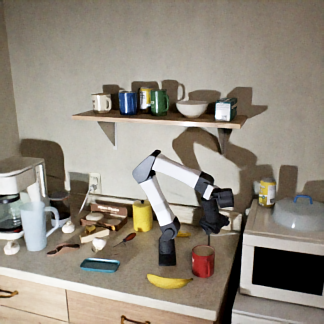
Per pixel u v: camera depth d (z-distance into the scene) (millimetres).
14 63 1887
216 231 1426
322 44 1425
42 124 1934
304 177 1585
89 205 1937
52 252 1536
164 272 1398
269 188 1443
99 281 1345
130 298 1274
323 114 1493
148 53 1653
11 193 1578
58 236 1679
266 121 1572
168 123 1489
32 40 1818
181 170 1396
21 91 1920
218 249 1559
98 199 1908
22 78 1896
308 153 1553
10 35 1850
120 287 1310
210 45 1559
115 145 1828
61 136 1918
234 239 1641
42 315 1480
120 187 1889
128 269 1420
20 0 1779
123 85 1732
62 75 1819
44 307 1458
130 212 1869
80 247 1583
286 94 1517
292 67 1481
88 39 1724
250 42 1506
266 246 1256
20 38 1836
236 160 1659
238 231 1714
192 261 1375
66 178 1980
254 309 1279
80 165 1929
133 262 1467
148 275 1334
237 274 1815
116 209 1817
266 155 1611
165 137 1737
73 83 1812
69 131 1894
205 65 1588
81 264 1428
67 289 1392
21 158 1771
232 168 1676
